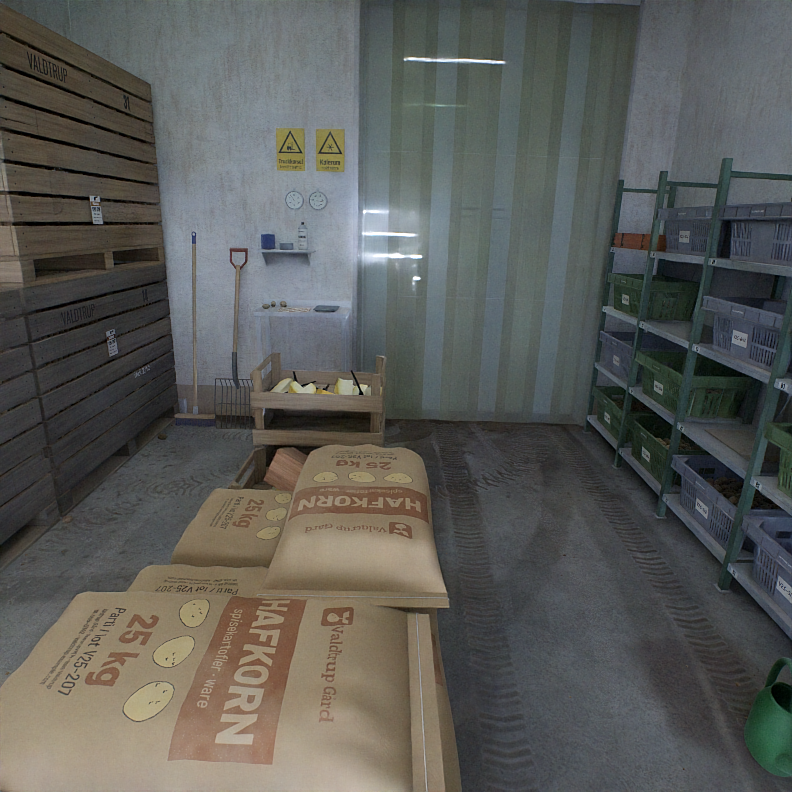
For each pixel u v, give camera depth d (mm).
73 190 2786
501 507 3062
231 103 3681
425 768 815
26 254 2445
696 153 3434
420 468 1703
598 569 2516
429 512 1479
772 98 2693
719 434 2629
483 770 1552
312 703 830
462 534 2780
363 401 2443
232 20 3522
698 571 2511
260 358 3926
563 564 2550
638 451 3340
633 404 3960
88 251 2964
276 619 1011
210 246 3981
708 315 3275
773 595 2078
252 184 3844
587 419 4179
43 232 2560
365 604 1075
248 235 3954
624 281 3550
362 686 884
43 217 2554
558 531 2831
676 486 3029
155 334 3840
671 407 2952
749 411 2792
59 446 2756
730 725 1702
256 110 3693
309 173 3817
